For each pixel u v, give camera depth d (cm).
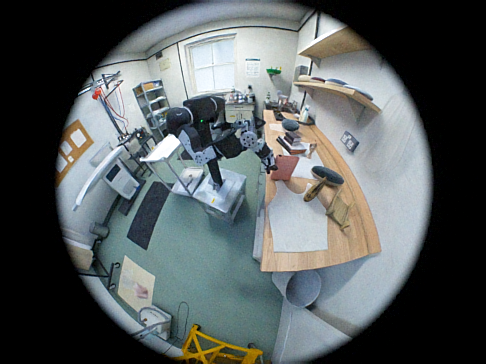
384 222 20.4
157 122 193.6
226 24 55.0
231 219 106.3
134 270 68.7
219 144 33.2
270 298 69.6
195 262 92.9
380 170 25.6
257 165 186.1
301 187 47.6
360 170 39.5
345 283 28.5
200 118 41.9
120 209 115.9
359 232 30.4
